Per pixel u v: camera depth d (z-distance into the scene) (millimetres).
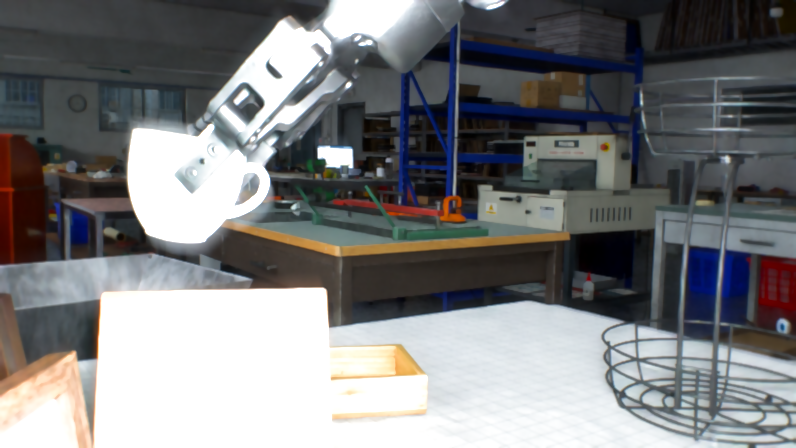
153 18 9564
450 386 990
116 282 1778
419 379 866
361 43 356
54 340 1240
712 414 758
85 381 974
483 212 4420
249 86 346
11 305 678
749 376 1062
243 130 322
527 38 8810
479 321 1391
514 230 2436
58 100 13642
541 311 1495
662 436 823
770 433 807
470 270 2252
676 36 8684
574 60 5264
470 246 2169
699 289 5802
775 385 1020
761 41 7795
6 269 1607
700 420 772
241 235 2501
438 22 353
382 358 1000
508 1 8577
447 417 871
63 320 1241
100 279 1752
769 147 8489
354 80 388
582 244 5472
